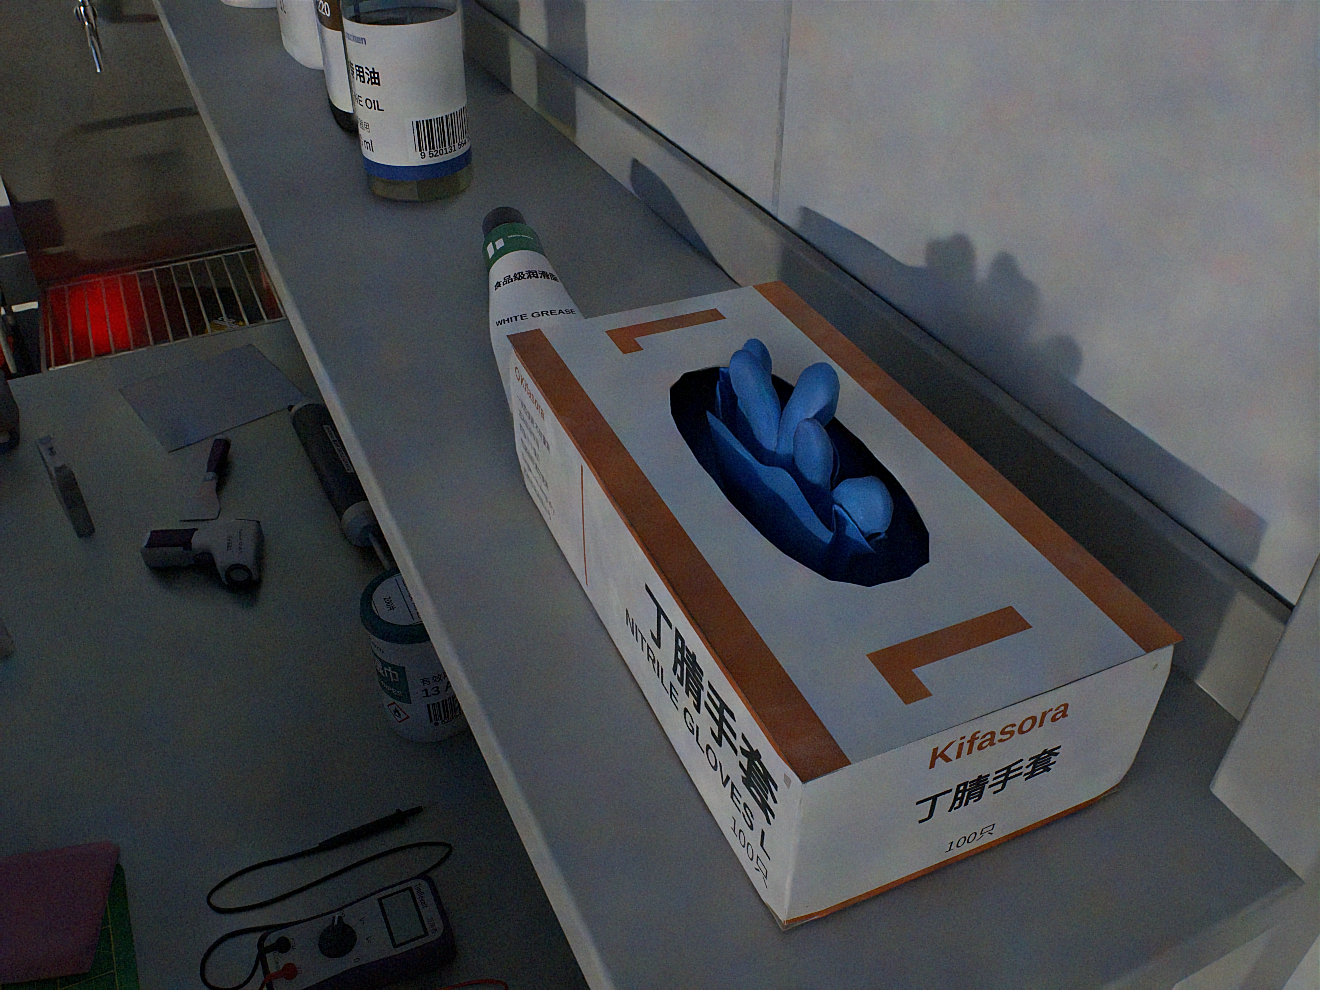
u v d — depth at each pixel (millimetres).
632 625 372
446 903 1072
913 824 304
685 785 353
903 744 280
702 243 650
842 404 403
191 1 1131
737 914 317
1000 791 314
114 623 1372
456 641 403
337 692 1286
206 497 1561
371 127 685
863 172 508
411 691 1178
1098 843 336
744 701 294
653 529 347
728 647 307
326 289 619
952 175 453
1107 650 306
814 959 306
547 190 730
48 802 1157
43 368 2683
